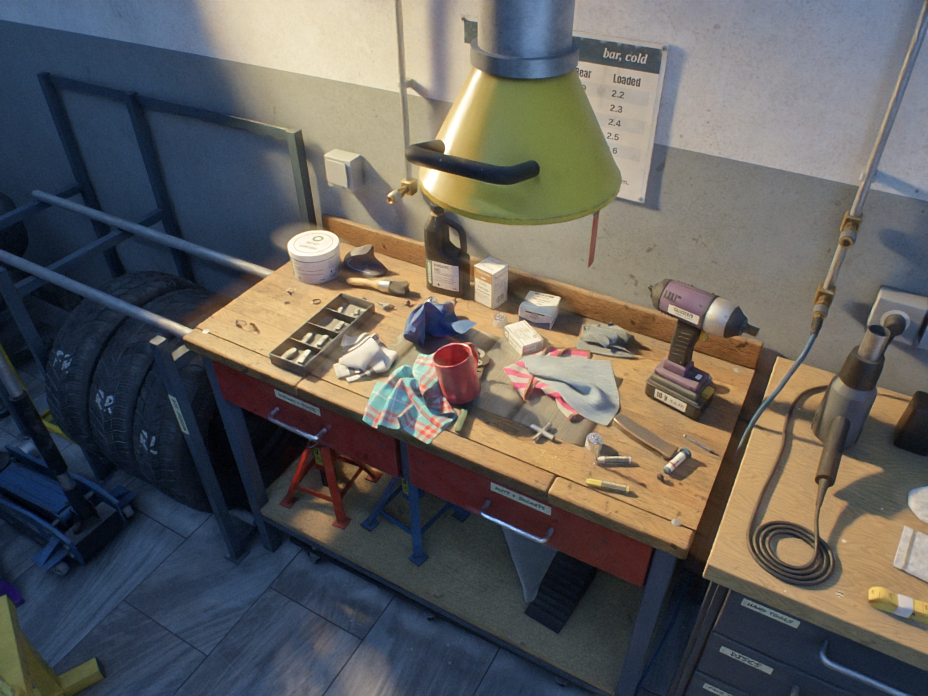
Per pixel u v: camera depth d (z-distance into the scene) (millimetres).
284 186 1969
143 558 2125
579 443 1351
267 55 1730
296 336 1590
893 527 1134
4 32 2218
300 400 1540
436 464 1419
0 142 2619
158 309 1995
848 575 1065
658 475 1274
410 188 1692
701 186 1373
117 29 1946
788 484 1207
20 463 2351
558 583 1769
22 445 2395
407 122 1603
